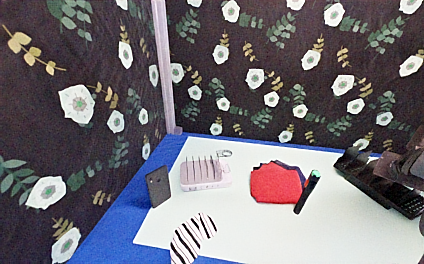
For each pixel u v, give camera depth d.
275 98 0.766
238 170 0.677
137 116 0.601
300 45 0.646
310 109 0.769
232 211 0.512
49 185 0.322
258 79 0.733
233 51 0.689
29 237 0.298
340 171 0.666
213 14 0.633
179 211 0.504
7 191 0.260
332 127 0.799
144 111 0.646
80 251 0.400
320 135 0.830
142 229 0.452
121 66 0.488
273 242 0.438
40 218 0.312
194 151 0.778
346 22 0.591
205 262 0.392
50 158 0.318
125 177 0.569
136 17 0.532
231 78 0.747
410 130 0.755
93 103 0.403
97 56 0.400
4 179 0.255
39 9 0.275
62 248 0.364
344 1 0.563
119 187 0.542
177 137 0.882
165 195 0.518
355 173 0.637
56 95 0.317
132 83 0.550
